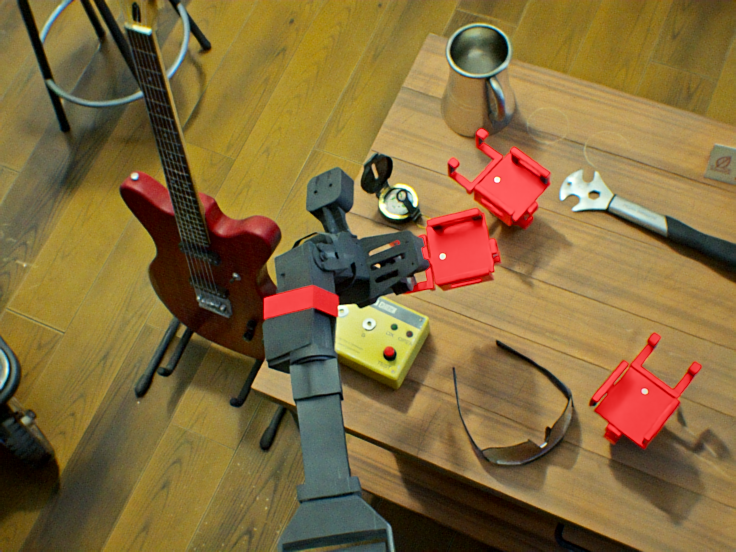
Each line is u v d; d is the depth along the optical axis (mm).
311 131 2335
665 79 2285
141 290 2225
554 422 1236
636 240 1318
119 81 2450
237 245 1716
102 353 2176
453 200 1369
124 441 2094
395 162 1402
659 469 1201
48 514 2051
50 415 2134
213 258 1768
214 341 2049
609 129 1385
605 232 1326
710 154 1349
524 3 2408
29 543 2032
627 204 1320
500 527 1756
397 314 1264
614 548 1721
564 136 1388
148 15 1360
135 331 2188
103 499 2051
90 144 2388
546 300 1299
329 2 2472
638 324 1273
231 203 2284
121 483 2060
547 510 1197
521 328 1288
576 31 2361
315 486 888
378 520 871
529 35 2371
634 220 1313
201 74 2431
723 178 1332
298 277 958
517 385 1259
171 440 2083
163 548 1999
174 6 2272
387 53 2395
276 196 2279
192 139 2362
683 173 1347
